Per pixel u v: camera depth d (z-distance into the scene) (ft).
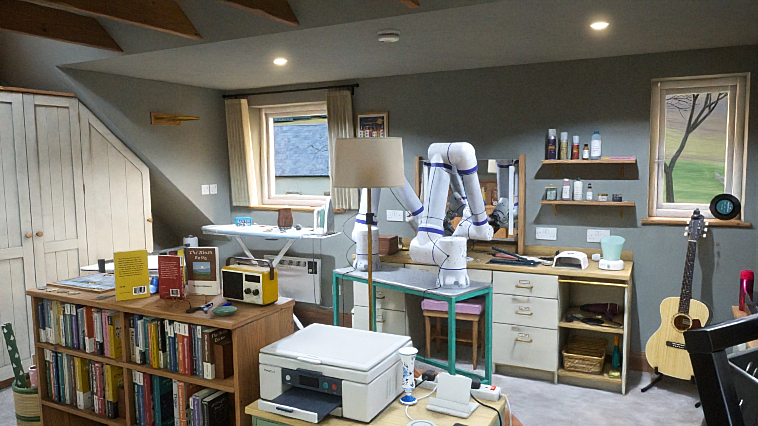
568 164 12.933
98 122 13.695
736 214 11.668
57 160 12.818
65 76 12.704
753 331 2.743
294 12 9.147
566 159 12.655
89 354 7.709
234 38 10.066
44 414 8.388
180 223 17.837
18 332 12.141
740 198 11.909
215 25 9.929
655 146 12.569
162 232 18.221
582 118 12.702
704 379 2.622
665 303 11.584
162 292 7.512
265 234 14.641
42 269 12.557
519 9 8.310
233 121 16.809
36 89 13.555
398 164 9.317
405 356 6.297
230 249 17.875
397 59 12.375
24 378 8.917
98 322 7.625
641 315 12.506
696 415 10.361
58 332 8.131
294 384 6.288
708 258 11.802
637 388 11.626
